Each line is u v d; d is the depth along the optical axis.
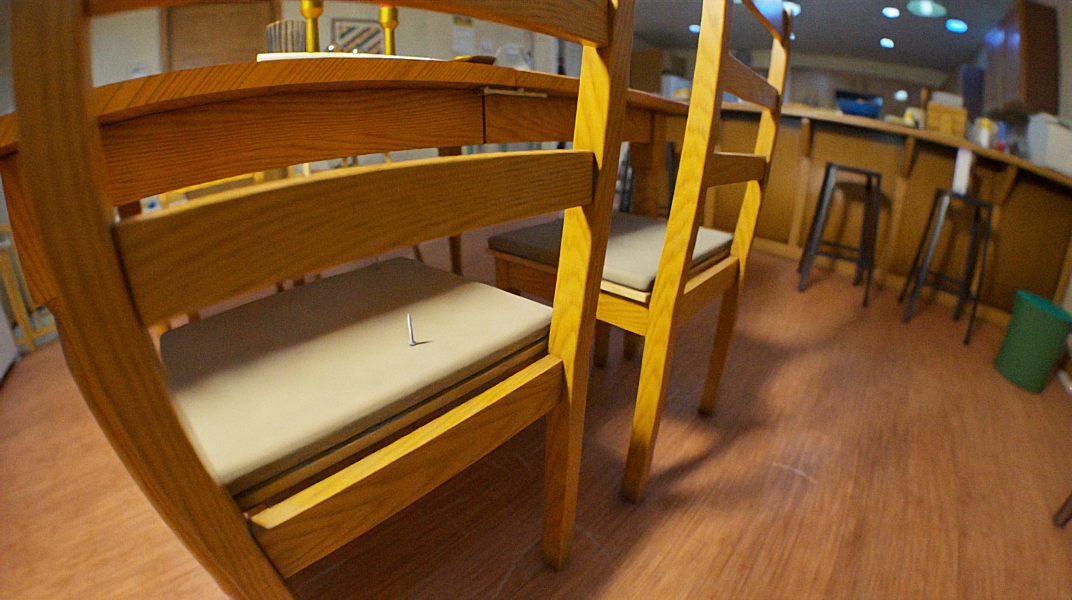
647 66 5.631
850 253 1.956
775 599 0.516
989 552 0.421
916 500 0.615
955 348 1.179
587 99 0.328
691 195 0.496
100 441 0.816
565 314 0.432
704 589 0.563
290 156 0.414
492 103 0.592
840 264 2.013
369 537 0.684
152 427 0.152
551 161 0.306
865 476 0.718
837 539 0.592
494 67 0.492
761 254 2.345
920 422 0.838
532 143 4.230
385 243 0.226
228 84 0.288
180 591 0.503
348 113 0.445
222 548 0.201
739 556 0.610
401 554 0.655
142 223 0.130
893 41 3.144
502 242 0.789
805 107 1.717
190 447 0.171
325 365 0.373
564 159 0.316
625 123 0.857
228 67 0.281
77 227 0.103
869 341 1.288
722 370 0.926
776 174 2.150
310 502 0.269
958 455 0.689
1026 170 0.947
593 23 0.272
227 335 0.432
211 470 0.198
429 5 0.184
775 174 2.155
